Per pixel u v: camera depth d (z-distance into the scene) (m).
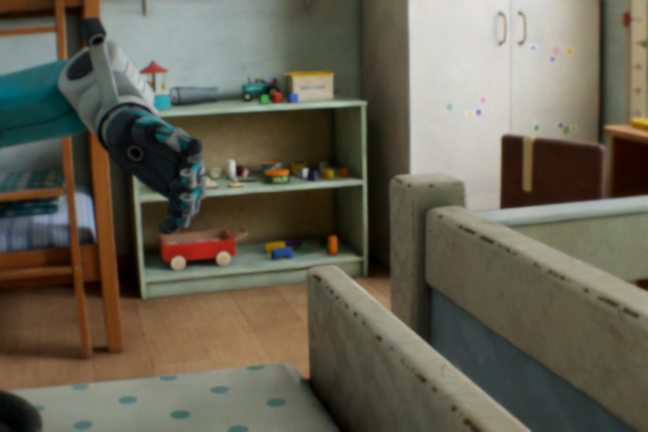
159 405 0.383
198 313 3.177
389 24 3.452
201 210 3.735
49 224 2.762
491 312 0.472
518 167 2.249
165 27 3.535
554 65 3.475
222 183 3.510
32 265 2.652
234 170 3.599
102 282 2.720
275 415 0.372
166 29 3.539
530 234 0.600
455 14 3.300
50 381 2.538
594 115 3.583
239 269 3.434
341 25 3.754
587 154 2.075
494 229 0.490
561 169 2.144
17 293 3.436
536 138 2.196
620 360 0.351
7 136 0.690
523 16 3.347
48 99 0.638
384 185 3.686
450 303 0.540
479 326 0.501
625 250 0.629
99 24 0.559
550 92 3.496
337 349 0.381
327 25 3.736
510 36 3.394
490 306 0.472
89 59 0.621
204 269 3.439
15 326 3.034
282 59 3.711
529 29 3.407
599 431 0.379
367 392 0.344
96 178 2.645
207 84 3.640
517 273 0.439
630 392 0.344
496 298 0.464
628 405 0.346
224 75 3.653
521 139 2.228
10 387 2.484
